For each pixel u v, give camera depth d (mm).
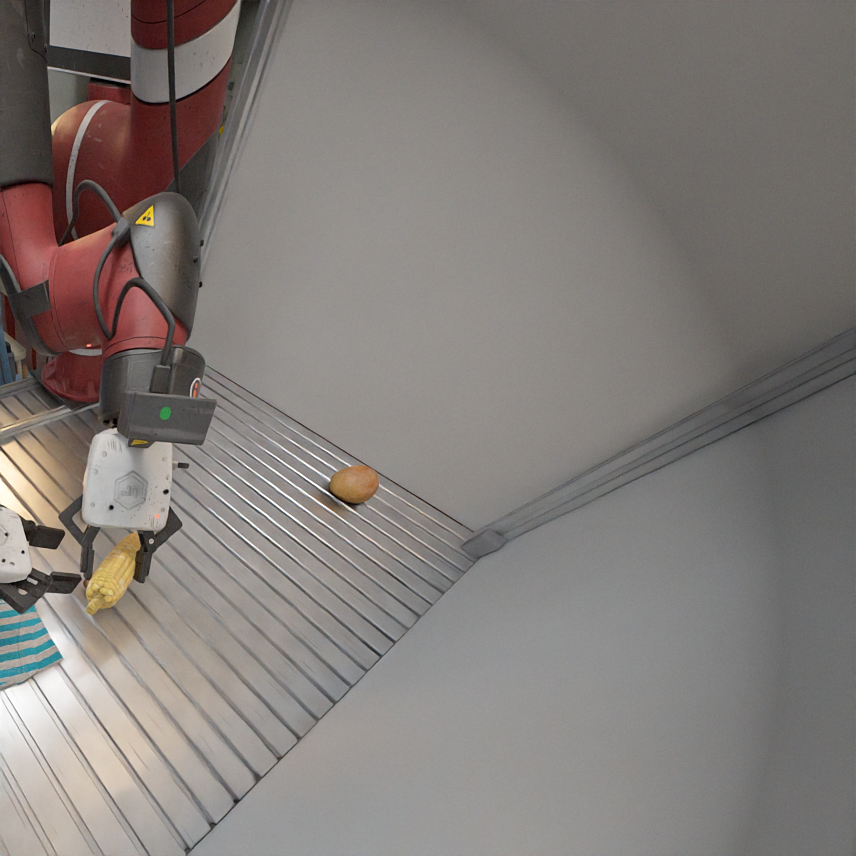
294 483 703
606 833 151
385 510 677
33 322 350
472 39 440
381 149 537
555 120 423
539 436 546
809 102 327
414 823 220
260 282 748
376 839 228
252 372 850
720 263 388
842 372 353
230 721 448
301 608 546
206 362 933
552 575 390
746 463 334
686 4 346
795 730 141
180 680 472
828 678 148
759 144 350
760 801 129
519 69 426
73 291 311
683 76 361
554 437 535
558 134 426
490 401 569
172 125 287
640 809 151
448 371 591
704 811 137
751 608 200
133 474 339
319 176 604
